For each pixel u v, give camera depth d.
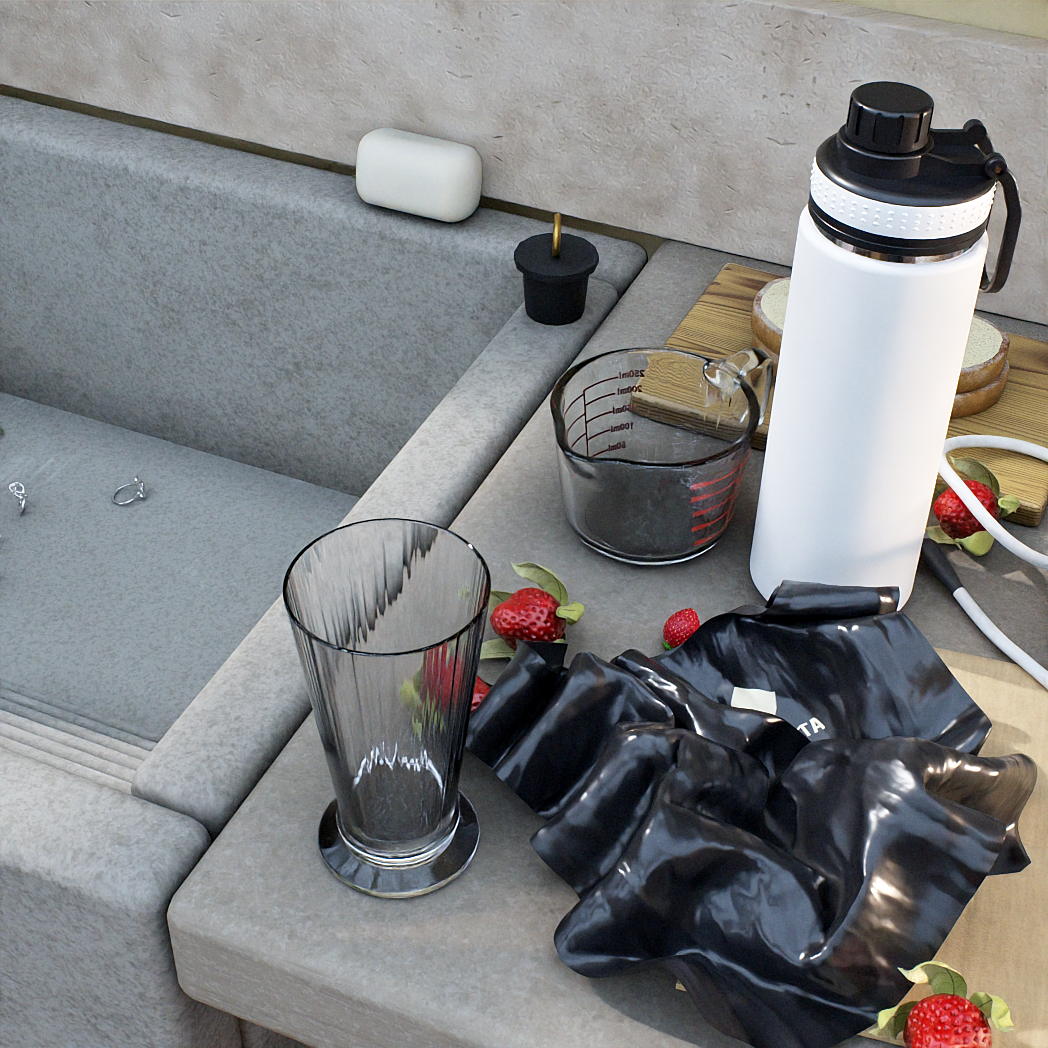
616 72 1.011
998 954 0.653
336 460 1.221
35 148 1.164
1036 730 0.743
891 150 0.668
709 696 0.744
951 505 0.822
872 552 0.761
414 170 1.054
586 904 0.638
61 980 0.736
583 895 0.669
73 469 1.253
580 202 1.073
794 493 0.756
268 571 1.170
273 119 1.133
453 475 0.881
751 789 0.666
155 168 1.134
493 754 0.713
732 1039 0.627
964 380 0.887
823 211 0.686
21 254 1.228
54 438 1.281
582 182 1.064
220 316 1.184
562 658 0.752
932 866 0.615
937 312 0.690
